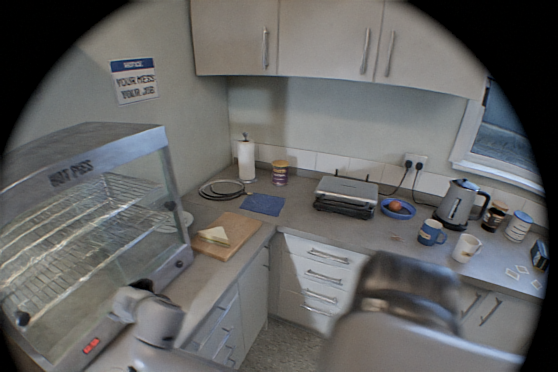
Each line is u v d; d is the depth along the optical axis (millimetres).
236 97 1499
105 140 522
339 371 135
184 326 715
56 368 503
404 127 1211
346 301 1298
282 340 1661
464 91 782
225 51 1067
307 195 1393
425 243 1026
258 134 1585
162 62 1007
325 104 1314
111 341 664
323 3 808
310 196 1383
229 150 1715
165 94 1085
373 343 140
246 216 1207
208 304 781
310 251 1208
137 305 454
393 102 1167
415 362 129
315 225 1148
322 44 902
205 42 1075
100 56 753
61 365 515
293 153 1551
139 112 993
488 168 1146
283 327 1742
